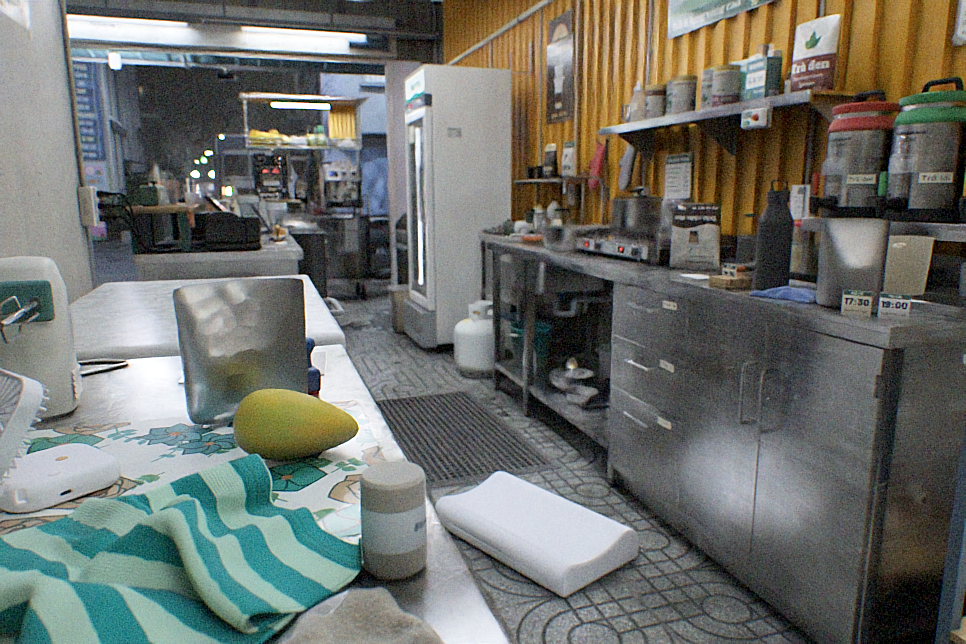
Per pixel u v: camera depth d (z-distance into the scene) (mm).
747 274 2261
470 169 4630
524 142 4969
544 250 3192
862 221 1566
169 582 463
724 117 2751
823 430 1583
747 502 1854
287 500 596
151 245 2589
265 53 6722
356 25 6649
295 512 542
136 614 405
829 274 1575
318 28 6547
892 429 1461
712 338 1953
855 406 1492
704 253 2359
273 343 797
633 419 2326
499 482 2447
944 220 1733
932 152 1717
